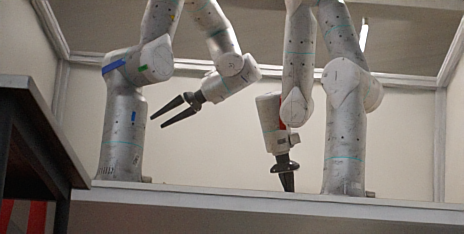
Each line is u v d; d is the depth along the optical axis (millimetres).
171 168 4352
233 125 4424
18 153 2335
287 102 3621
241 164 4379
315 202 3189
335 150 3270
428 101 4520
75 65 4447
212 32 3778
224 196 3173
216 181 4351
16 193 2514
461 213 3214
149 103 4424
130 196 3152
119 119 3237
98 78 4438
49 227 3694
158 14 3342
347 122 3290
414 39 8750
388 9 7530
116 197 3147
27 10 3841
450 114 4348
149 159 4356
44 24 4072
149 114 4410
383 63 9271
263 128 3771
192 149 4382
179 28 8763
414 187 4407
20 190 2517
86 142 4356
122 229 3670
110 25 8772
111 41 9091
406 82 4494
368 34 8698
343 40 3472
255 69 3791
